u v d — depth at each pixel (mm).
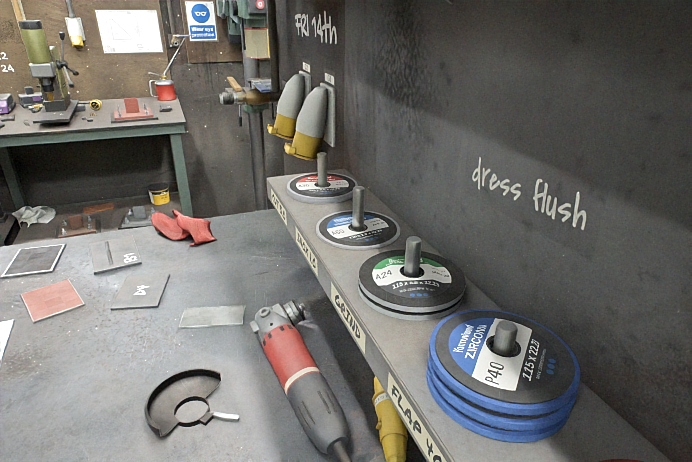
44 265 1095
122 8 2534
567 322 408
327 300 996
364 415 730
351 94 784
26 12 2401
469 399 345
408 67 595
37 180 2758
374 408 743
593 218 368
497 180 468
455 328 406
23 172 2715
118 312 952
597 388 389
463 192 526
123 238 1212
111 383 783
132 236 1222
